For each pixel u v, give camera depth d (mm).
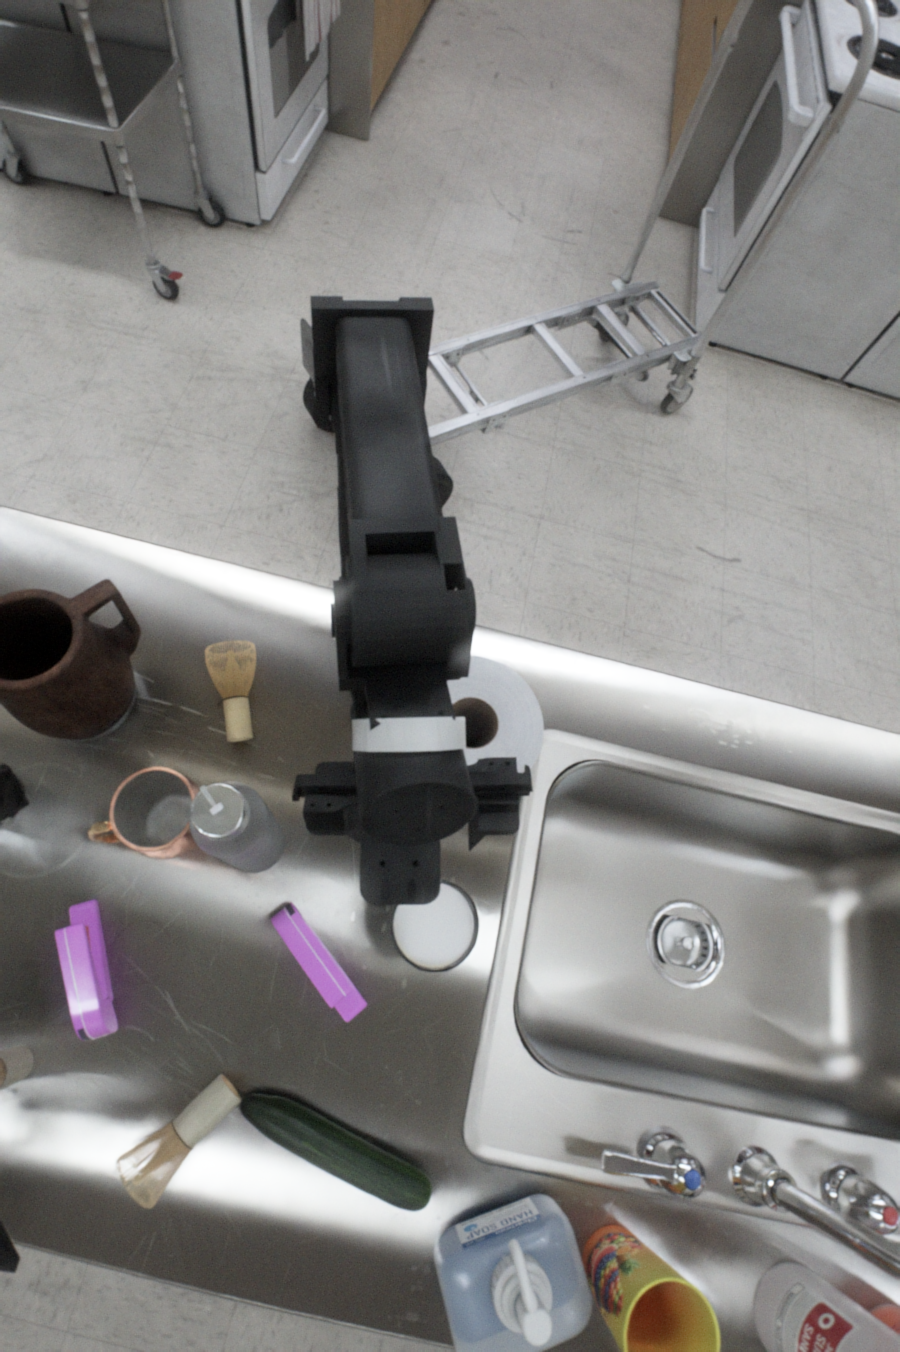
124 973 646
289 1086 625
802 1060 855
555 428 2203
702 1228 615
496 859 736
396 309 439
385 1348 1217
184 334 2182
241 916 681
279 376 2154
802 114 1736
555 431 2198
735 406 2356
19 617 635
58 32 1899
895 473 2328
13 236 2285
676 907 922
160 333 2172
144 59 1891
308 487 1992
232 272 2327
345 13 2338
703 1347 492
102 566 819
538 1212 560
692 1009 868
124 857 689
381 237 2497
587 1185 619
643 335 2447
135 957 653
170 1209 573
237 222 2441
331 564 1896
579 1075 660
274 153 2240
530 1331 461
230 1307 1214
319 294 2330
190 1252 562
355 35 2397
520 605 1916
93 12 1859
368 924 693
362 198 2583
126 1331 1180
